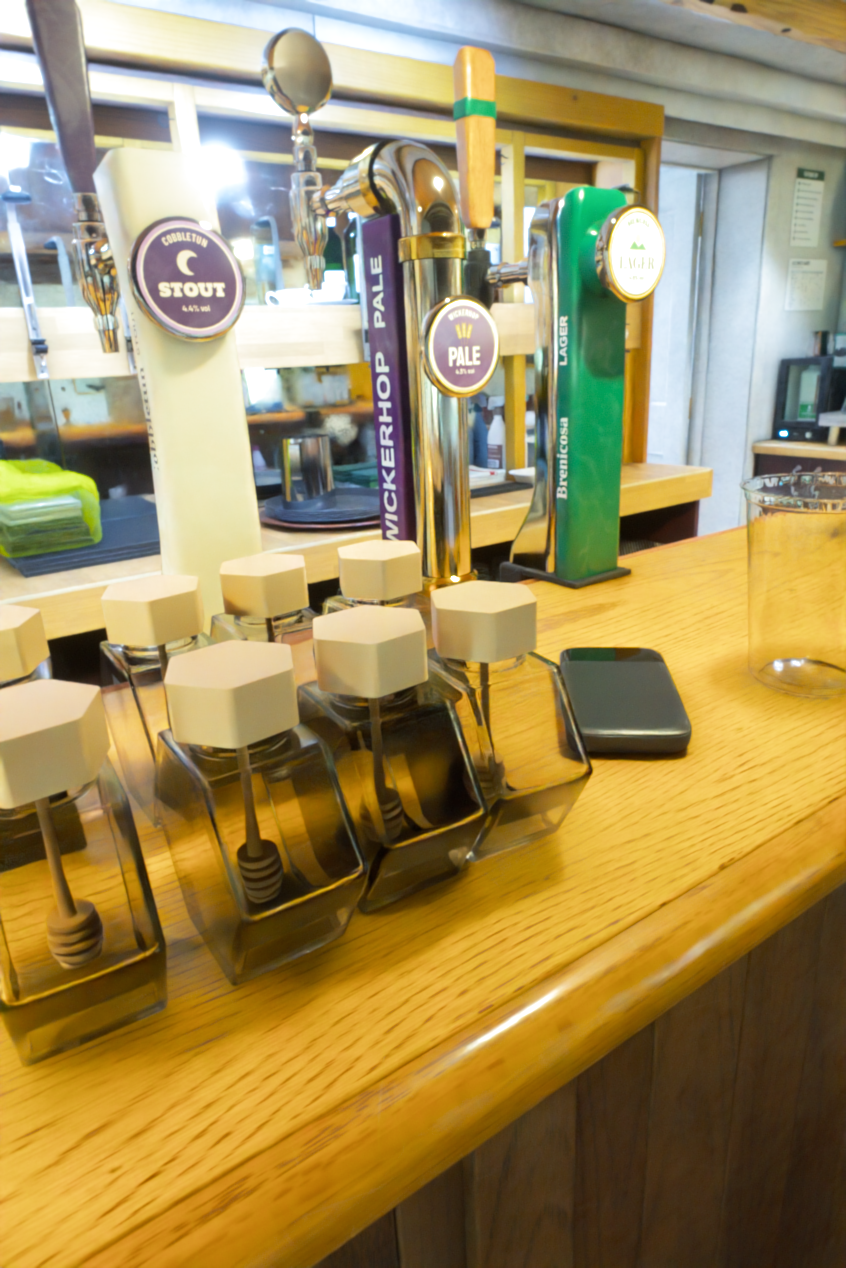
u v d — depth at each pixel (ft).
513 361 7.946
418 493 2.320
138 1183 0.838
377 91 6.300
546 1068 1.009
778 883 1.288
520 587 1.337
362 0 6.043
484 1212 1.506
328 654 1.142
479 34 6.670
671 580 2.855
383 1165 0.884
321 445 6.600
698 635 2.312
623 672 1.929
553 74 7.402
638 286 2.483
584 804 1.490
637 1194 1.950
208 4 5.642
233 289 1.805
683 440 12.568
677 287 12.008
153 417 1.833
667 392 12.586
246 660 1.071
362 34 6.310
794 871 1.313
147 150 1.746
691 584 2.797
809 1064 2.385
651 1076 1.855
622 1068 1.759
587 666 1.975
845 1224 2.987
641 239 2.442
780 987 2.131
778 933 2.042
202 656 1.093
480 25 6.645
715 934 1.195
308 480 6.615
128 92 5.482
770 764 1.597
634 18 7.272
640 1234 2.017
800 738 1.694
